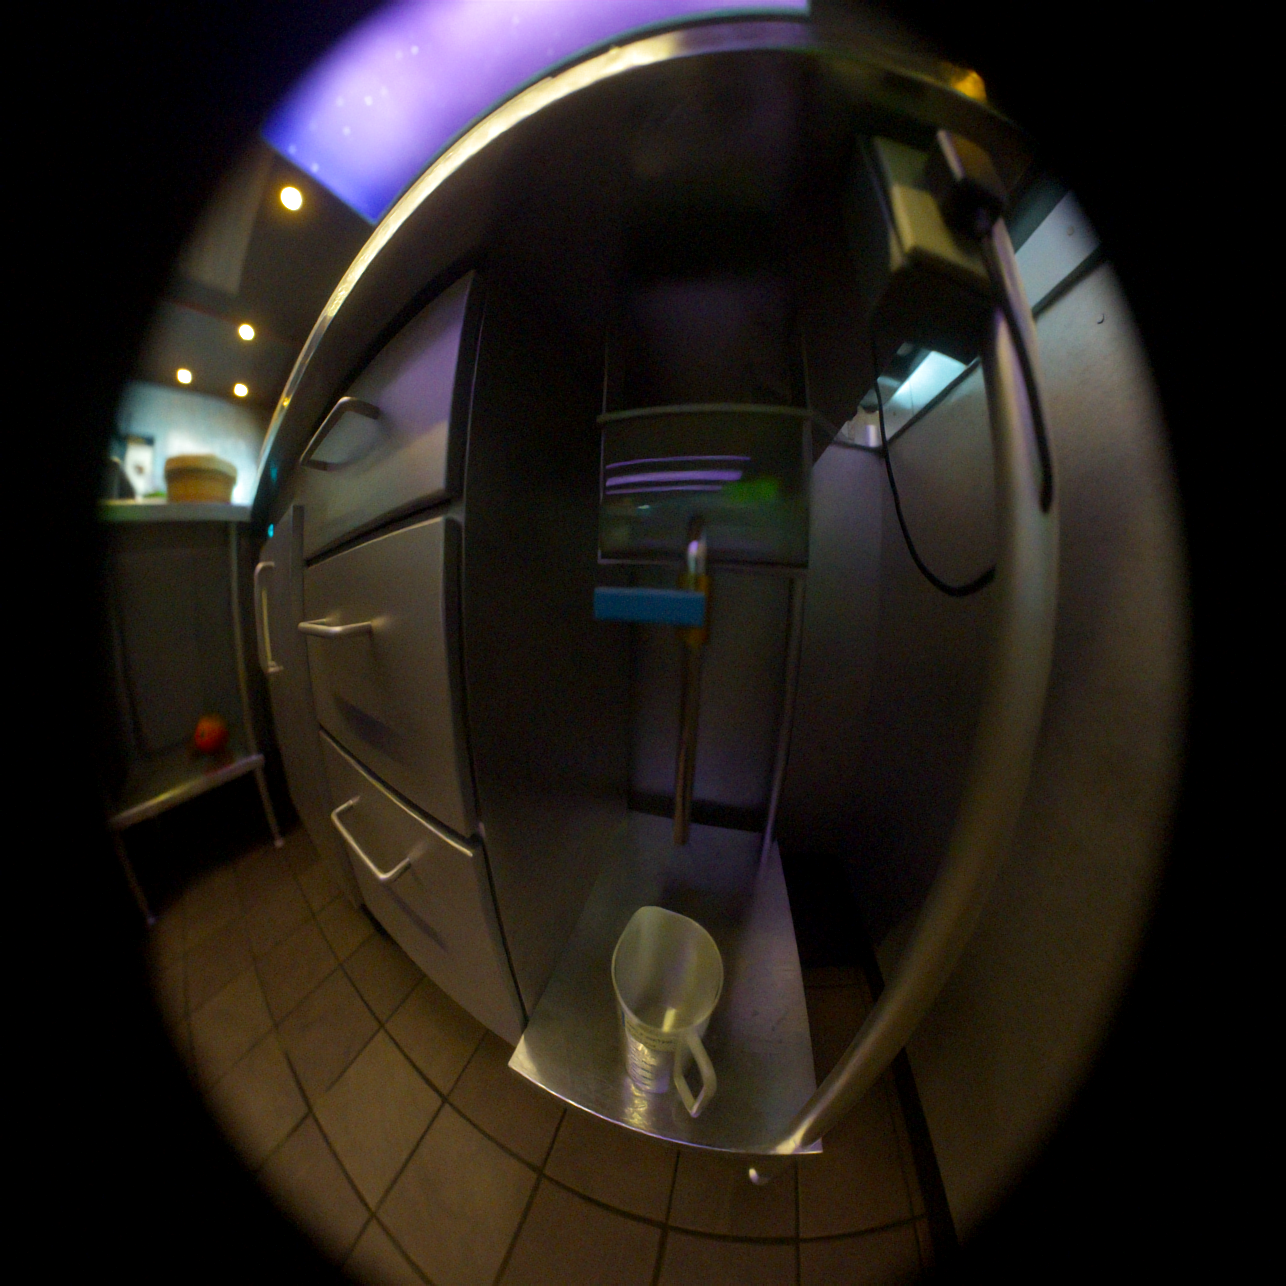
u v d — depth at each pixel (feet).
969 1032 0.406
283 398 0.696
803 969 1.651
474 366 0.618
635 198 0.432
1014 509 0.227
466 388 0.615
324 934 1.235
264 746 2.241
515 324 0.723
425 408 0.604
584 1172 0.662
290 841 1.748
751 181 0.351
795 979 1.113
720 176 0.357
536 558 1.030
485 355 0.638
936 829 1.013
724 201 0.415
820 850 2.230
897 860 1.306
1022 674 0.233
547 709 1.171
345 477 0.774
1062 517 0.343
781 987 1.092
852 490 1.831
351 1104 0.486
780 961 1.224
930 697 1.216
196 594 1.148
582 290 0.717
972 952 0.558
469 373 0.624
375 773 0.985
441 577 0.642
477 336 0.605
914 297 0.253
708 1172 0.661
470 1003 1.005
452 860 0.790
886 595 1.760
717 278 0.650
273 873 1.325
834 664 2.041
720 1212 0.484
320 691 1.058
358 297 0.450
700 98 0.205
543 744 1.148
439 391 0.584
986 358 0.214
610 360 0.904
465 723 0.760
